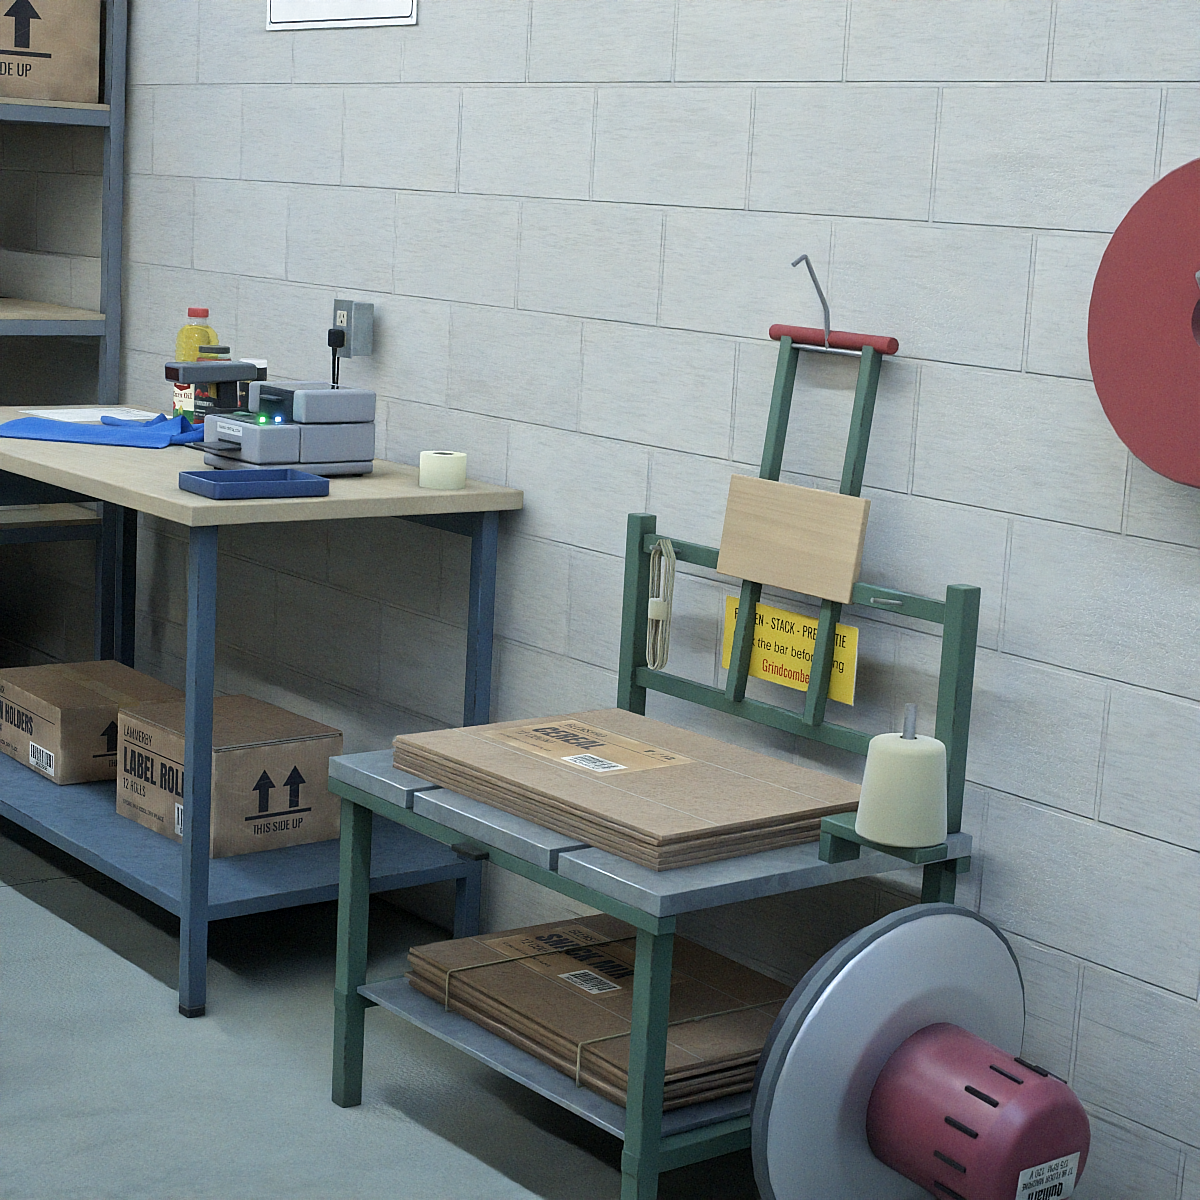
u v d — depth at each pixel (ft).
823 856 10.295
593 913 13.580
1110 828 10.508
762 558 11.727
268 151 15.899
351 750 15.559
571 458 13.460
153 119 17.162
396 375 14.837
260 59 15.905
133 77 17.366
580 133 13.197
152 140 17.195
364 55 14.888
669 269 12.665
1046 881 10.828
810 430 11.878
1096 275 10.011
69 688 15.763
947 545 11.183
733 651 11.927
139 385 17.604
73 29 17.095
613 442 13.146
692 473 12.626
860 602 11.212
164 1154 11.183
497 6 13.737
